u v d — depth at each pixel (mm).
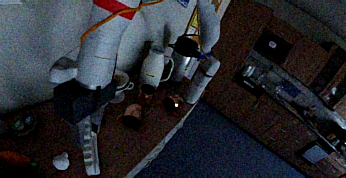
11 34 140
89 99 160
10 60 160
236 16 1462
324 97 1055
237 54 1630
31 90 252
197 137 1480
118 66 597
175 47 678
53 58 287
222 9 1393
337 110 913
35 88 264
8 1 99
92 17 128
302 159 1228
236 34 1549
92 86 168
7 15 112
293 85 1549
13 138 155
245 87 1689
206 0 342
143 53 710
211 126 1761
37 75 256
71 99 123
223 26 1624
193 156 1210
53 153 209
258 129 1699
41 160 174
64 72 121
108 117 410
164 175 923
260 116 1636
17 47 168
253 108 1684
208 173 1064
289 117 1332
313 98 1359
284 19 1398
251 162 1332
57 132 262
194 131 1556
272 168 1294
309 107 1405
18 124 179
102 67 163
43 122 254
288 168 1339
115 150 319
